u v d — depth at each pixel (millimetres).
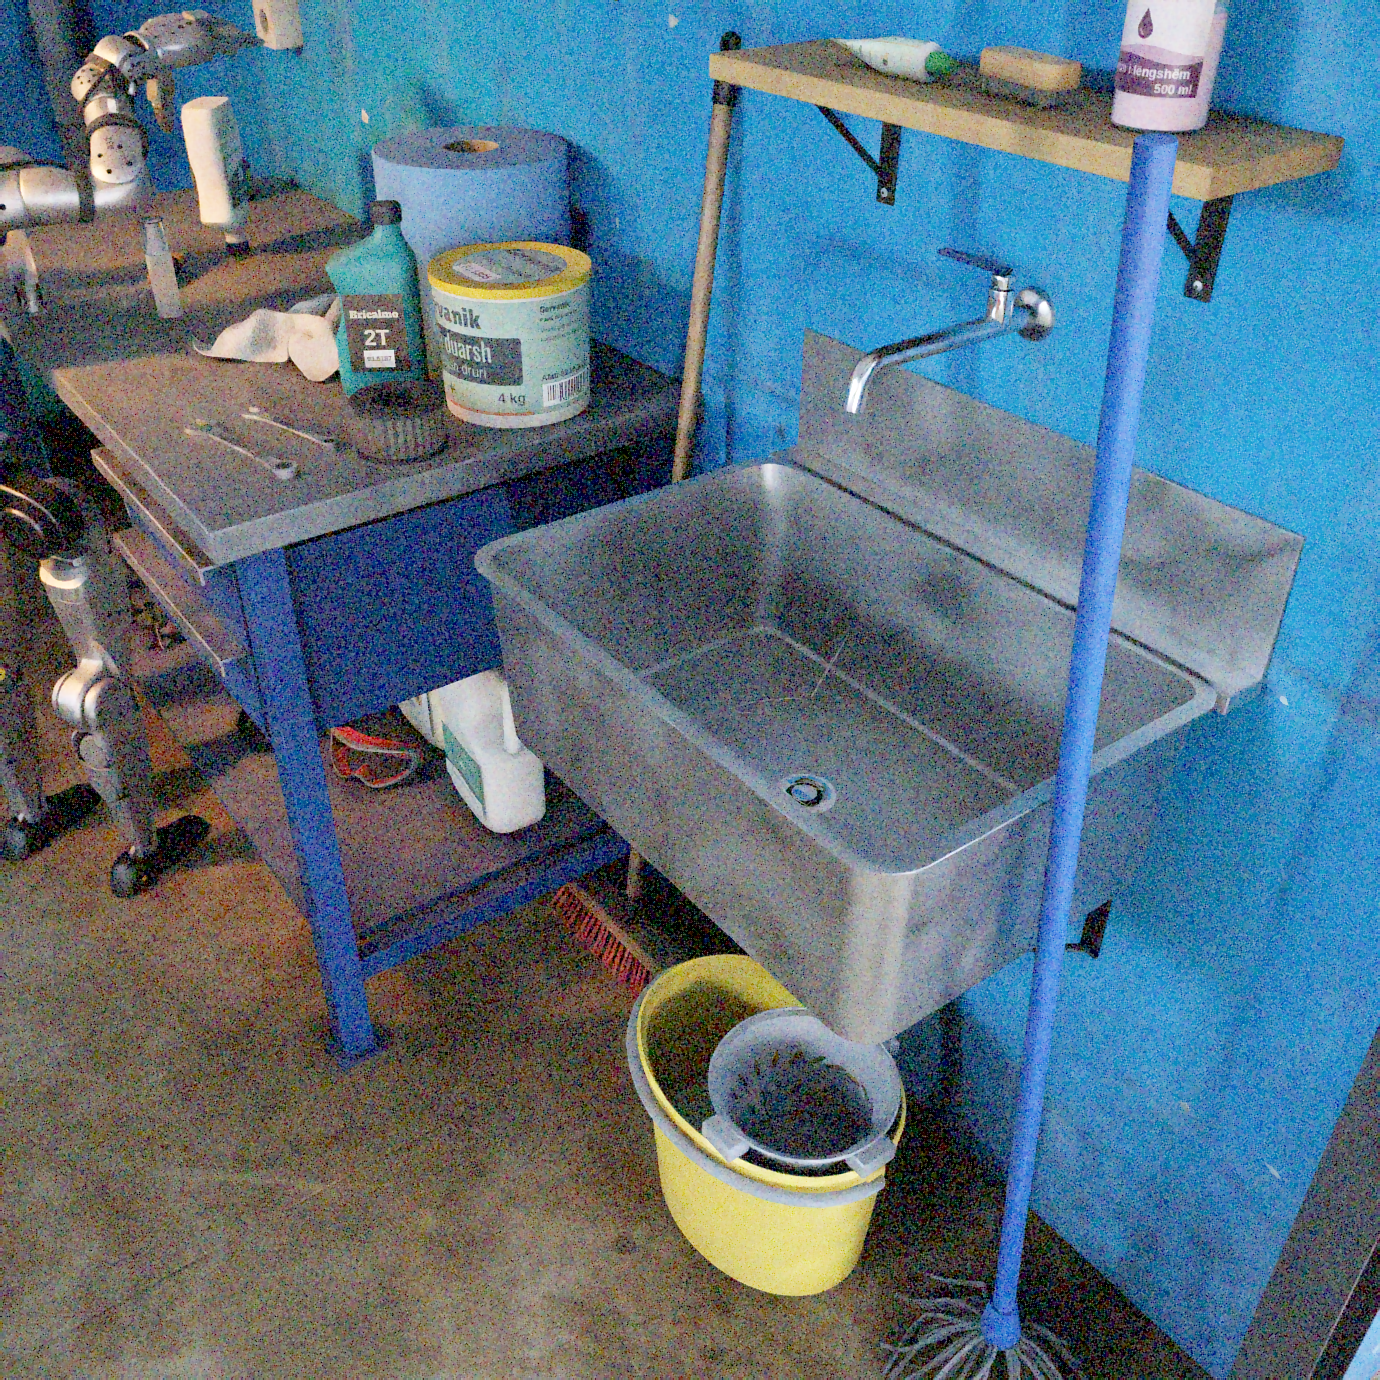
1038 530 1330
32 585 3061
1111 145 948
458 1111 1861
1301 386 1063
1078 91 1109
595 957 2105
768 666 1574
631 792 1270
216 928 2154
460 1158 1798
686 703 1518
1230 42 1017
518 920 2172
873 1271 1665
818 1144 1633
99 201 1654
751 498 1558
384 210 1571
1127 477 841
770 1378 1553
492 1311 1619
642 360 1810
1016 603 1317
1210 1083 1401
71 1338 1589
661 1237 1702
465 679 1970
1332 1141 1122
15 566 3134
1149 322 780
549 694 1341
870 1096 1594
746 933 1184
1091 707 953
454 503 1660
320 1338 1590
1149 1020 1444
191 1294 1636
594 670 1232
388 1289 1642
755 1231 1565
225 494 1472
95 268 2141
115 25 3127
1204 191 902
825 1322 1610
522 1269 1665
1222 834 1278
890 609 1468
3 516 1853
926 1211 1735
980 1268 1669
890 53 1144
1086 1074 1559
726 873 1171
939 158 1281
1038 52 1065
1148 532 1223
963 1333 1599
